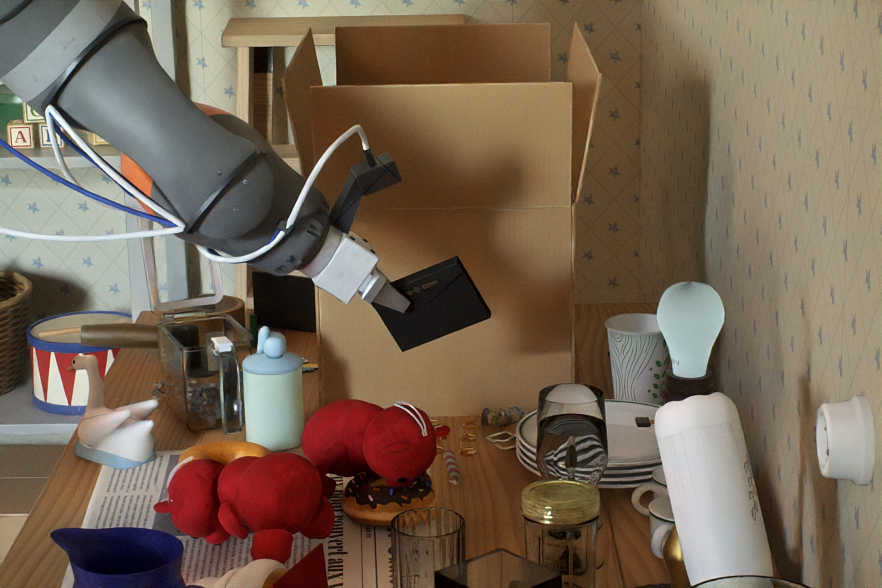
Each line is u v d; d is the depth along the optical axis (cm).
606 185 327.5
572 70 242.6
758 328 200.8
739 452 152.0
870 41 144.7
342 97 208.0
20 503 308.6
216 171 176.8
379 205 213.7
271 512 176.7
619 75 322.1
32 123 289.3
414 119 209.1
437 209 214.3
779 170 186.2
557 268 216.2
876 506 145.2
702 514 150.5
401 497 187.6
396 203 213.6
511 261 216.0
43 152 287.3
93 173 327.3
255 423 210.7
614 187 327.6
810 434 172.0
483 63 253.5
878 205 142.8
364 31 253.2
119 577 150.7
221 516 179.1
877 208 143.2
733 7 215.0
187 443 214.0
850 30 151.9
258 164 179.0
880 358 143.0
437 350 219.0
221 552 184.3
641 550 183.1
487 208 214.3
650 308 262.5
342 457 190.5
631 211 328.8
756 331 202.2
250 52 310.4
